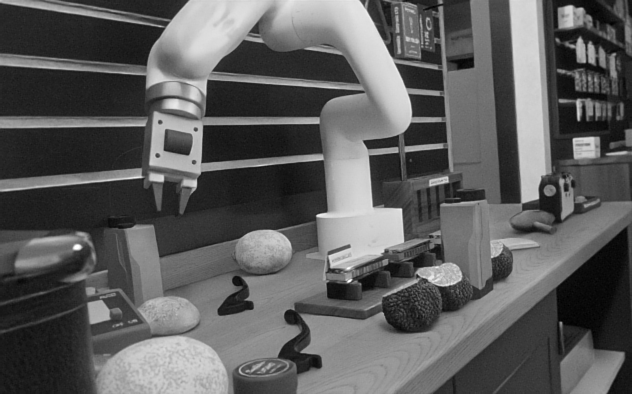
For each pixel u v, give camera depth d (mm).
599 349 1656
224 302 787
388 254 838
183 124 789
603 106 4078
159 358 402
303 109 1268
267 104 1174
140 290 772
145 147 782
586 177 3377
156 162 755
